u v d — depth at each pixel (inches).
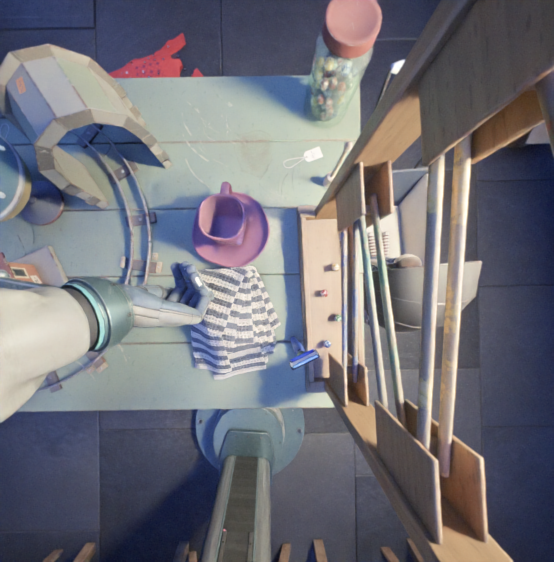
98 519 40.18
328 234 15.53
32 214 15.65
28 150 16.12
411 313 20.61
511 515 40.17
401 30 40.86
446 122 4.42
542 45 2.89
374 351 8.35
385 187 8.65
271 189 16.11
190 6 40.91
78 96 10.49
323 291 14.95
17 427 40.28
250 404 15.98
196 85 16.16
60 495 40.17
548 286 40.50
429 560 5.23
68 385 15.99
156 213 16.09
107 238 16.08
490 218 40.58
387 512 40.17
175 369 16.00
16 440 40.26
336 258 15.51
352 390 13.24
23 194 12.52
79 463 40.22
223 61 40.83
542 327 40.45
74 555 40.10
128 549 40.10
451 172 40.67
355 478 40.33
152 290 9.63
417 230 28.03
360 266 16.06
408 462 6.24
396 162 40.68
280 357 16.01
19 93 10.39
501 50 3.37
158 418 40.29
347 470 40.21
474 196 40.64
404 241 30.78
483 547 5.19
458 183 5.11
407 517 6.03
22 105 10.45
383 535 40.13
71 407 15.98
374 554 40.10
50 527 40.13
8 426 40.29
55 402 15.98
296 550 40.11
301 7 40.91
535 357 40.40
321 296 15.49
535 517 40.17
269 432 34.70
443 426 5.93
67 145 16.13
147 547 40.10
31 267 15.37
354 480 40.54
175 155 16.12
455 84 4.18
